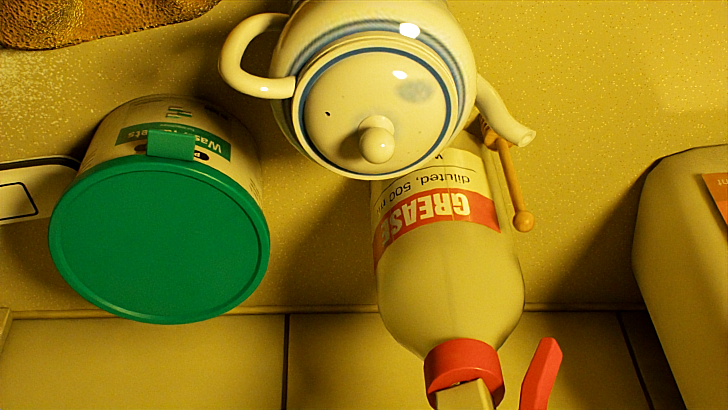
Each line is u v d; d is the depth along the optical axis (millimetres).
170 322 607
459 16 573
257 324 715
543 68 598
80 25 560
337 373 679
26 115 608
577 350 699
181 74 592
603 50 591
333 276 704
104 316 717
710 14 579
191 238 566
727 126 630
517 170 647
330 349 696
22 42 543
